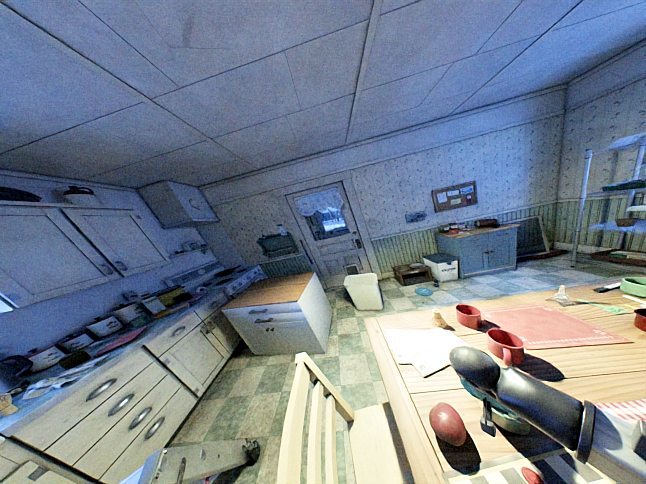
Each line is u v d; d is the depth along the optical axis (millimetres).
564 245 2020
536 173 1855
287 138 1399
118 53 582
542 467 301
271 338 1363
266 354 1453
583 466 293
